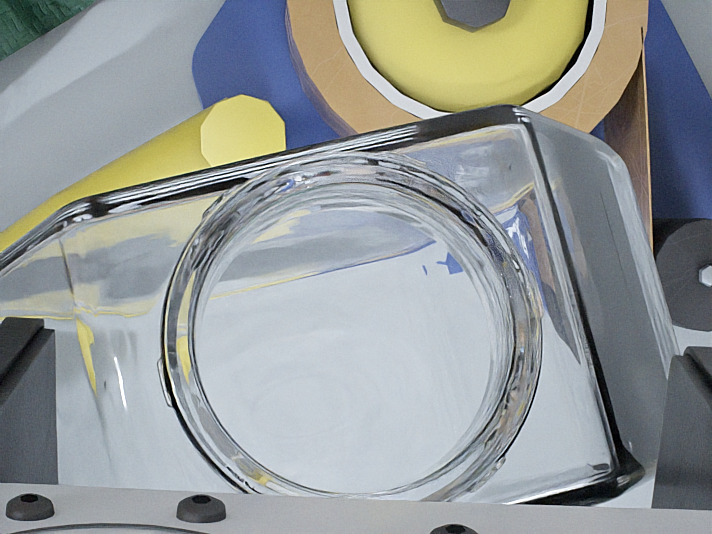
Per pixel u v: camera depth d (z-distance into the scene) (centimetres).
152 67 40.7
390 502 11.8
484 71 36.6
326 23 35.8
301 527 10.9
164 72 40.7
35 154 40.5
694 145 41.8
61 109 40.5
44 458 17.3
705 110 41.7
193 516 10.8
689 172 41.8
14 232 36.9
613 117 40.0
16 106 40.4
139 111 40.7
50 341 17.5
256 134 36.0
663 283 36.6
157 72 40.7
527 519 11.4
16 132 40.5
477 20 35.5
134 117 40.7
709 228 36.7
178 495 11.7
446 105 36.6
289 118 40.8
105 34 40.5
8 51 39.1
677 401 17.6
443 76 36.5
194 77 40.6
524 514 11.5
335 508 11.5
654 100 41.6
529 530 11.0
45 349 17.2
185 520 10.9
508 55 36.6
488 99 36.6
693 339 42.2
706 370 17.0
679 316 36.7
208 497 11.0
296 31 35.8
